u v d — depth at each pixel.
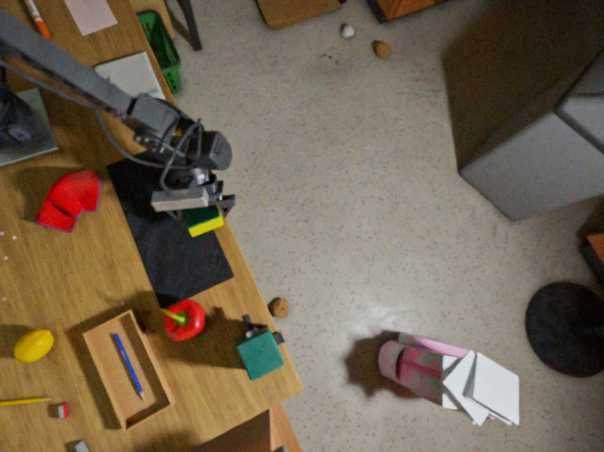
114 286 0.751
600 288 1.681
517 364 1.561
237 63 1.750
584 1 2.066
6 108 0.726
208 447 0.832
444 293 1.599
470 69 1.882
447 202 1.699
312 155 1.682
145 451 0.690
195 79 1.709
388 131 1.751
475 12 1.970
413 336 1.349
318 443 1.412
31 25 0.863
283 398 0.736
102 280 0.751
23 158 0.780
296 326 1.504
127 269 0.761
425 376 1.144
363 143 1.722
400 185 1.693
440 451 1.451
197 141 0.621
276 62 1.773
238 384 0.733
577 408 1.545
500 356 1.562
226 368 0.737
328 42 1.830
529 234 1.705
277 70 1.764
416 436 1.454
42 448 0.674
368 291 1.567
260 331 0.684
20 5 0.872
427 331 1.554
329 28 1.850
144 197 0.797
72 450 0.678
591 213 1.765
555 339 1.568
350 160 1.696
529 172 1.406
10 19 0.419
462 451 1.459
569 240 1.720
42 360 0.706
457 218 1.686
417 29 1.905
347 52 1.828
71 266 0.751
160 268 0.767
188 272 0.771
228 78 1.727
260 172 1.638
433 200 1.694
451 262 1.635
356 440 1.429
